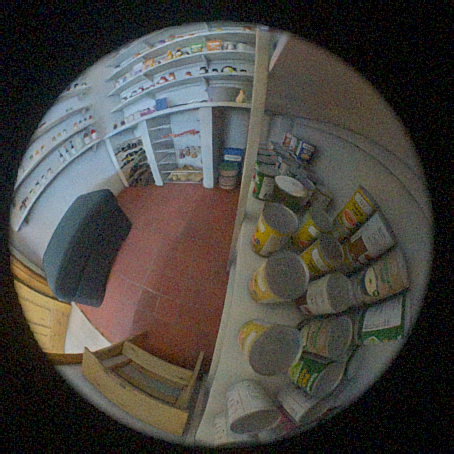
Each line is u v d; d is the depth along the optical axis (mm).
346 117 67
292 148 482
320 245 171
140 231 913
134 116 753
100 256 572
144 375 226
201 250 833
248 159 192
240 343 138
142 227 938
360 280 108
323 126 237
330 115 115
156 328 515
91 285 453
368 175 122
